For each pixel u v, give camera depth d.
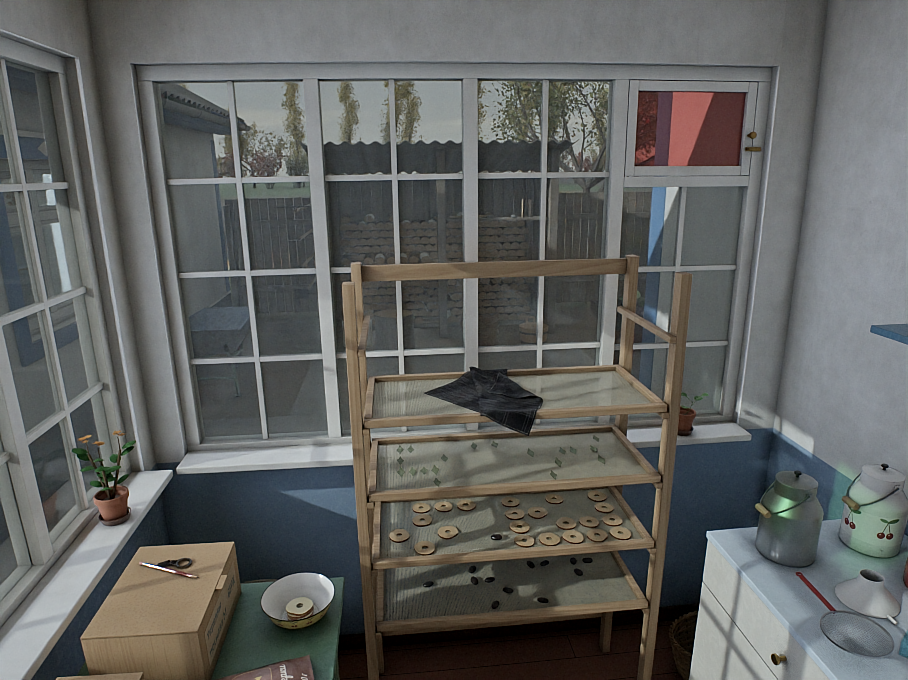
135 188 1.824
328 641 1.394
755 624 1.489
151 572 1.403
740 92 1.984
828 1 1.880
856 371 1.846
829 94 1.904
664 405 1.652
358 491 1.622
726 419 2.294
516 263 1.881
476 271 1.875
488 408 1.627
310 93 1.840
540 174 1.995
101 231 1.753
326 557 2.233
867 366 1.800
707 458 2.286
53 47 1.498
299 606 1.484
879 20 1.683
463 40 1.807
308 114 1.855
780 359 2.206
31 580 1.387
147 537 1.963
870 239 1.767
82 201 1.704
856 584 1.412
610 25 1.837
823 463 2.009
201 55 1.745
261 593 1.558
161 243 1.912
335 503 2.177
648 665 1.891
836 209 1.902
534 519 1.928
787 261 2.105
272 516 2.165
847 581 1.449
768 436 2.289
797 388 2.132
